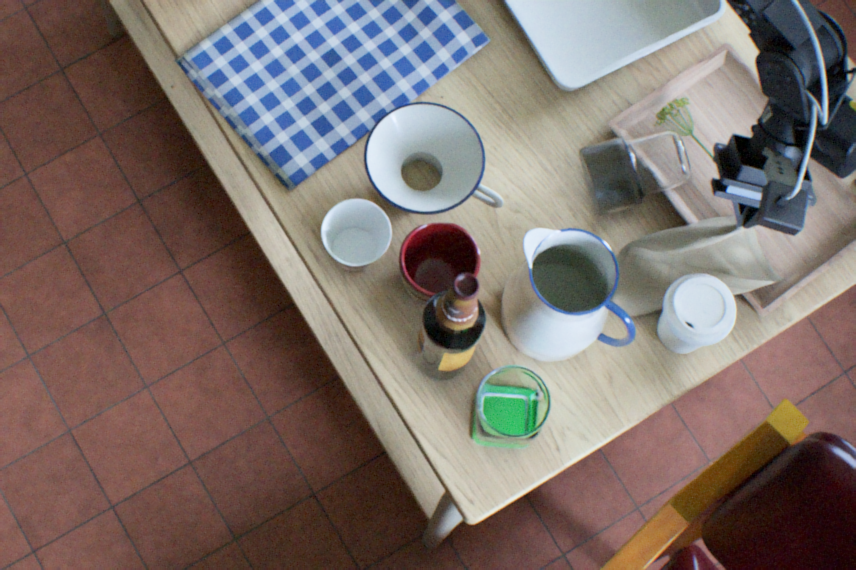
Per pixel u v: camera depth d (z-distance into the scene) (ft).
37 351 8.205
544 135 5.830
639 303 5.543
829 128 4.555
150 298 8.298
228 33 5.946
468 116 5.856
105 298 8.299
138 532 7.891
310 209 5.737
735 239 5.610
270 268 8.350
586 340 5.320
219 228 8.426
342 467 7.998
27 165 8.552
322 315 7.582
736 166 4.847
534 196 5.750
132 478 7.982
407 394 5.508
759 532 5.117
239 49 5.923
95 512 7.925
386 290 5.634
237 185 7.804
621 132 5.766
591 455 8.009
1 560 7.843
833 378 8.133
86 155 8.569
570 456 5.431
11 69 8.744
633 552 5.648
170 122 8.631
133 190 8.500
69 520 7.911
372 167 5.549
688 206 5.708
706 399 8.102
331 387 8.136
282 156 5.779
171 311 8.274
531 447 5.443
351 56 5.919
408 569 7.824
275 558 7.846
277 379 8.151
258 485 7.969
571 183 5.767
